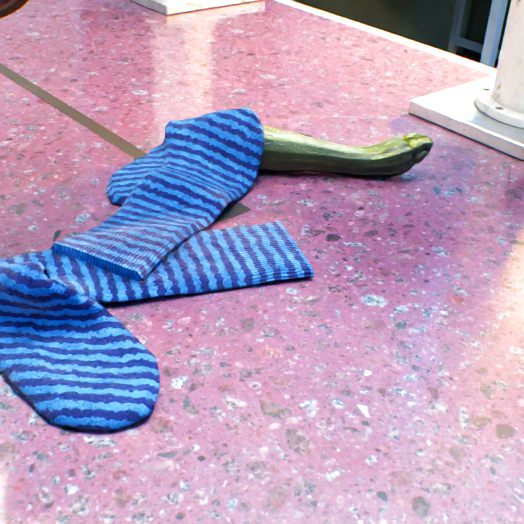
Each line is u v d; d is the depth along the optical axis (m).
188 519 0.350
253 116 0.634
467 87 0.836
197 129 0.639
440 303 0.508
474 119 0.755
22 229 0.560
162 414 0.407
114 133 0.716
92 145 0.691
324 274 0.531
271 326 0.478
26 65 0.869
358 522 0.354
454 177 0.675
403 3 3.642
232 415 0.409
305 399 0.423
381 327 0.483
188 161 0.631
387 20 3.620
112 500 0.357
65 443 0.385
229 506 0.358
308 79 0.874
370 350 0.463
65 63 0.880
